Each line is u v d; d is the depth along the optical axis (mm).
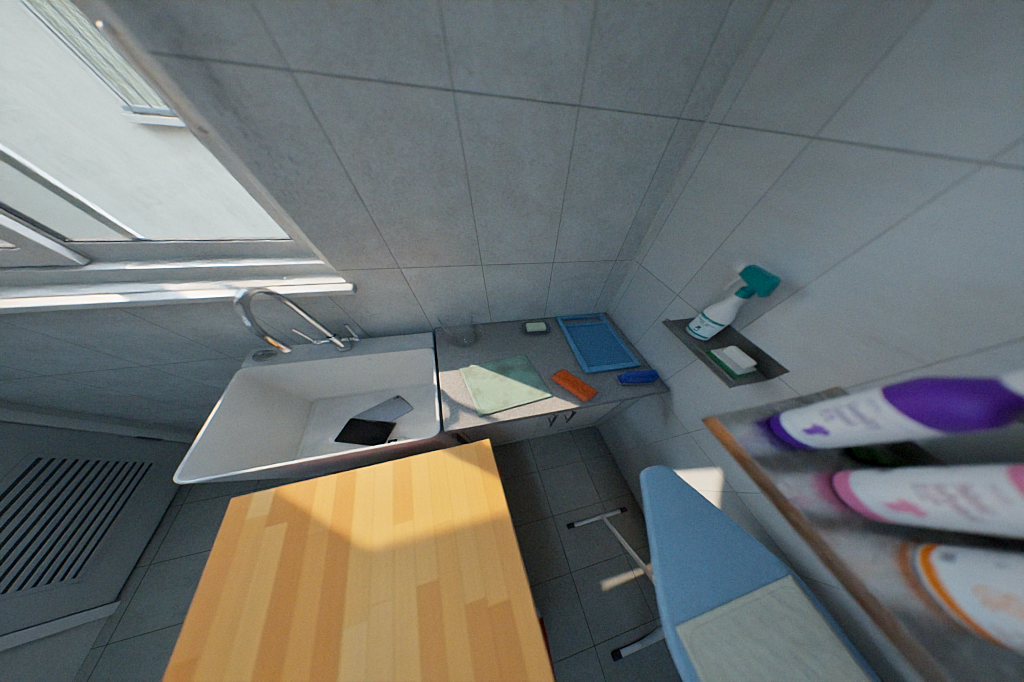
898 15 308
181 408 1102
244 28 328
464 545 525
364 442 909
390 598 462
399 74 391
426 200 563
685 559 511
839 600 530
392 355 888
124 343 729
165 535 1085
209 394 1053
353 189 514
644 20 397
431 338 934
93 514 937
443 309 899
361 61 372
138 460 1088
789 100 416
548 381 843
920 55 301
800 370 495
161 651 876
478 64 400
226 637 414
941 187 309
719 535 545
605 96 469
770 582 497
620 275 945
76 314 621
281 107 395
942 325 332
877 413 287
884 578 285
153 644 885
